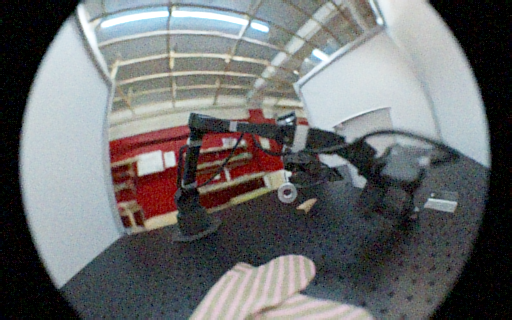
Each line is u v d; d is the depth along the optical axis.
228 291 0.124
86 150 0.268
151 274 0.169
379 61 0.493
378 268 0.091
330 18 0.956
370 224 0.189
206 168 2.847
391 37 0.321
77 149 0.210
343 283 0.101
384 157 0.169
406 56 0.300
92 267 0.112
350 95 0.793
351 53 0.642
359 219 0.225
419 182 0.065
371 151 0.145
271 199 0.650
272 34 1.535
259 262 0.206
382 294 0.053
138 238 0.373
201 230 0.392
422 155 0.064
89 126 0.285
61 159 0.125
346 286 0.094
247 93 3.362
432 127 0.314
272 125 0.226
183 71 1.860
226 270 0.196
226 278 0.150
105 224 0.303
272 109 4.049
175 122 2.648
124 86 1.430
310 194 0.539
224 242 0.314
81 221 0.169
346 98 0.831
